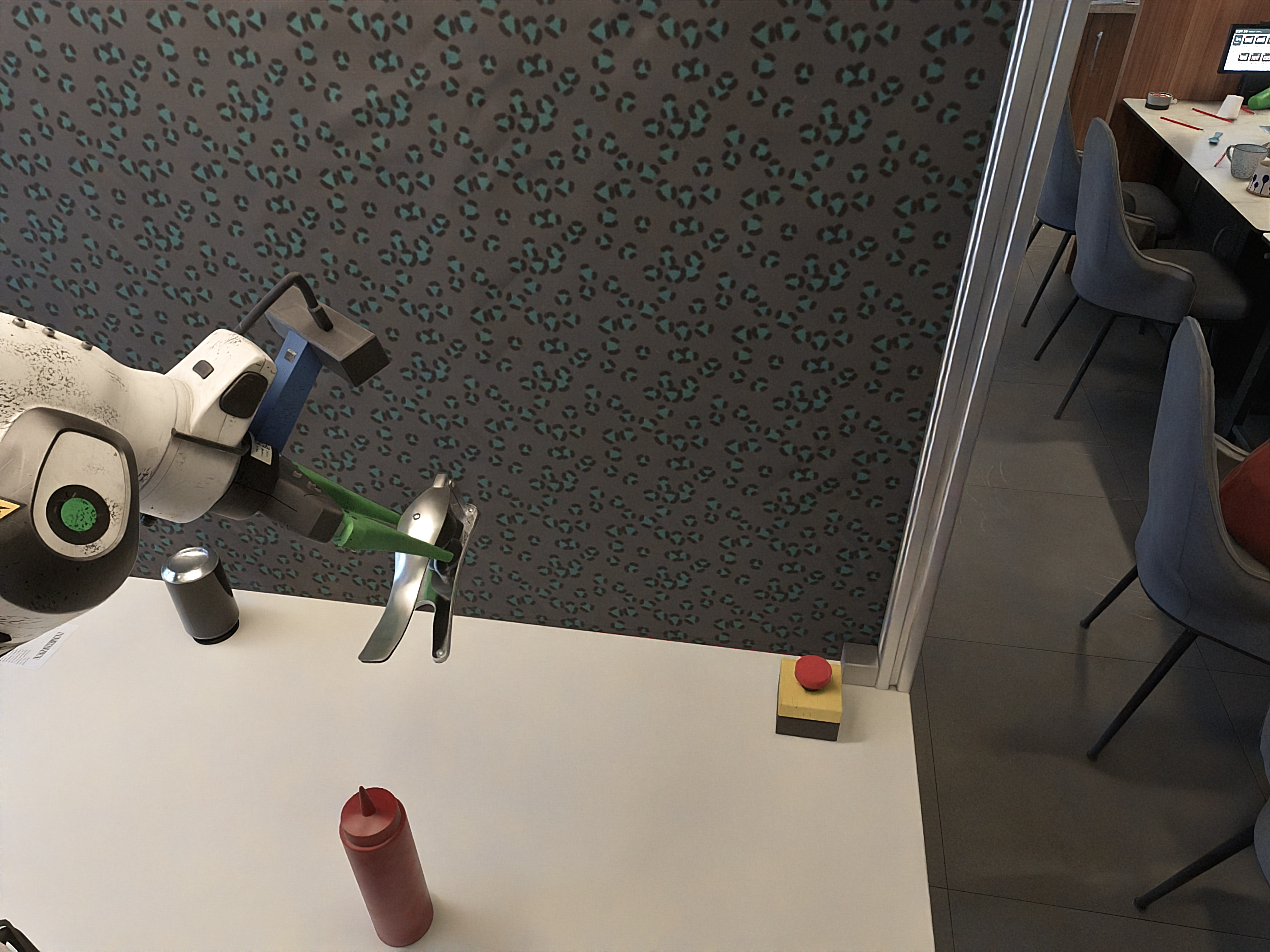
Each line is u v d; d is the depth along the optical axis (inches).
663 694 41.76
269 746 39.62
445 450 39.81
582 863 35.05
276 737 40.01
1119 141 141.18
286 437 24.92
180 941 32.75
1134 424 116.42
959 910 65.03
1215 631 65.60
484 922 33.21
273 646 44.42
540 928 33.01
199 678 42.81
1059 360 130.21
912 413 34.80
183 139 33.22
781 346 34.06
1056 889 66.23
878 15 27.07
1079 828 70.19
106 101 32.86
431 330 36.27
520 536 42.09
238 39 30.73
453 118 31.07
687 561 41.24
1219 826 70.21
